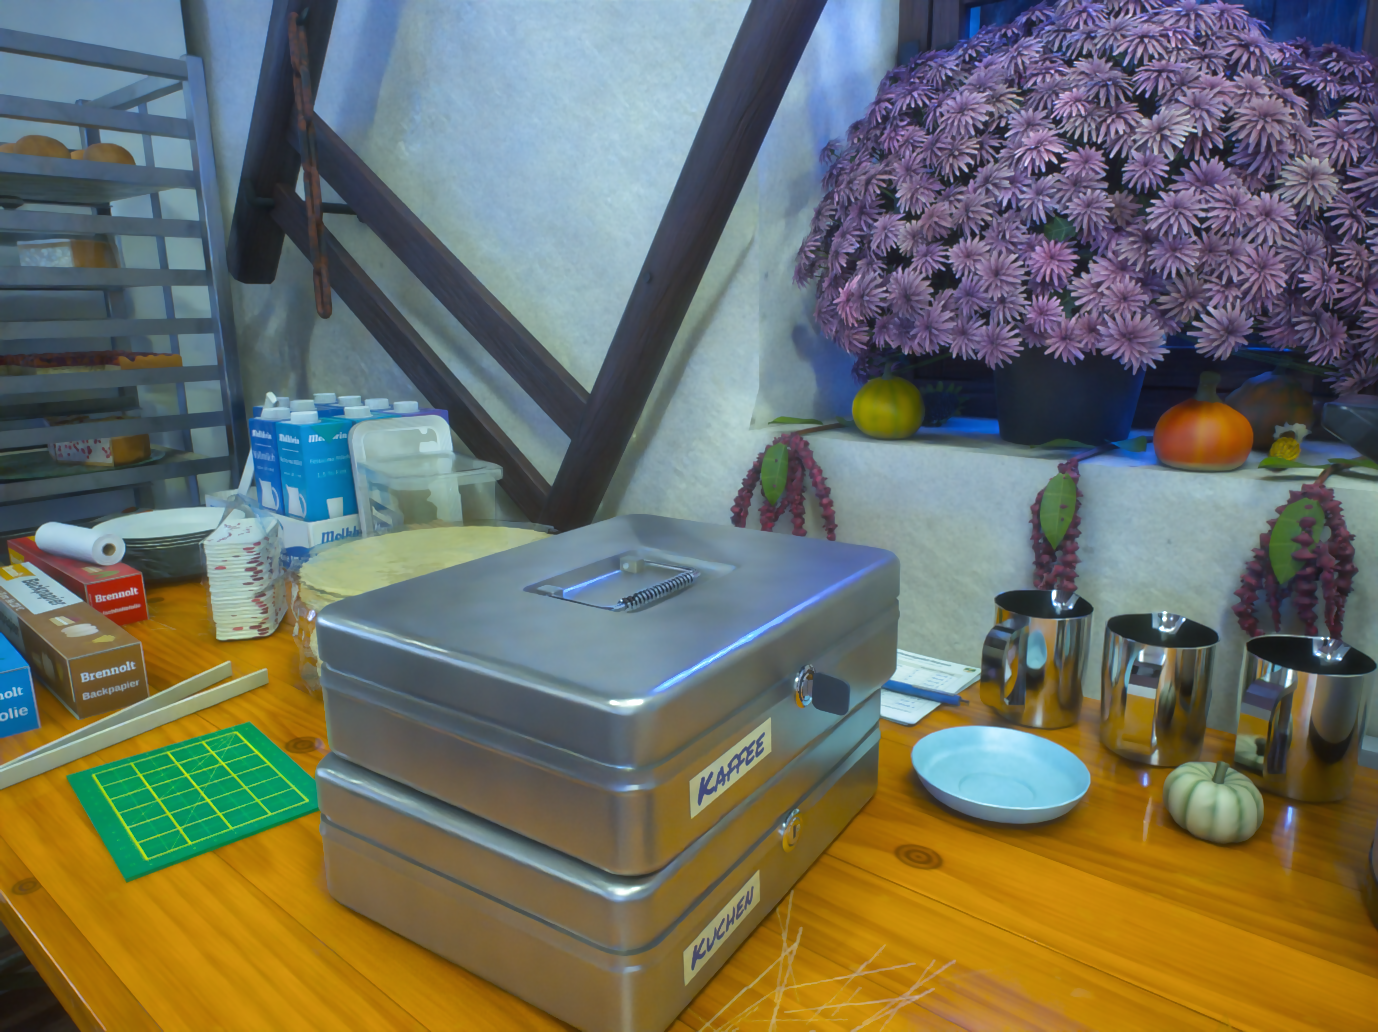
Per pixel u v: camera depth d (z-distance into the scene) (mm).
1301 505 771
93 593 1009
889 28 1252
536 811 436
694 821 436
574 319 1353
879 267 972
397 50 1502
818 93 1182
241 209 1527
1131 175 775
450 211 1488
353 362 1757
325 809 528
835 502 1115
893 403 1055
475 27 1375
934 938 512
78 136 1747
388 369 1686
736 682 453
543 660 438
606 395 1182
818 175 1206
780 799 521
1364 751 774
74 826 633
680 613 502
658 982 431
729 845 475
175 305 1915
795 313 1216
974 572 1014
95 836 621
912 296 896
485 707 443
